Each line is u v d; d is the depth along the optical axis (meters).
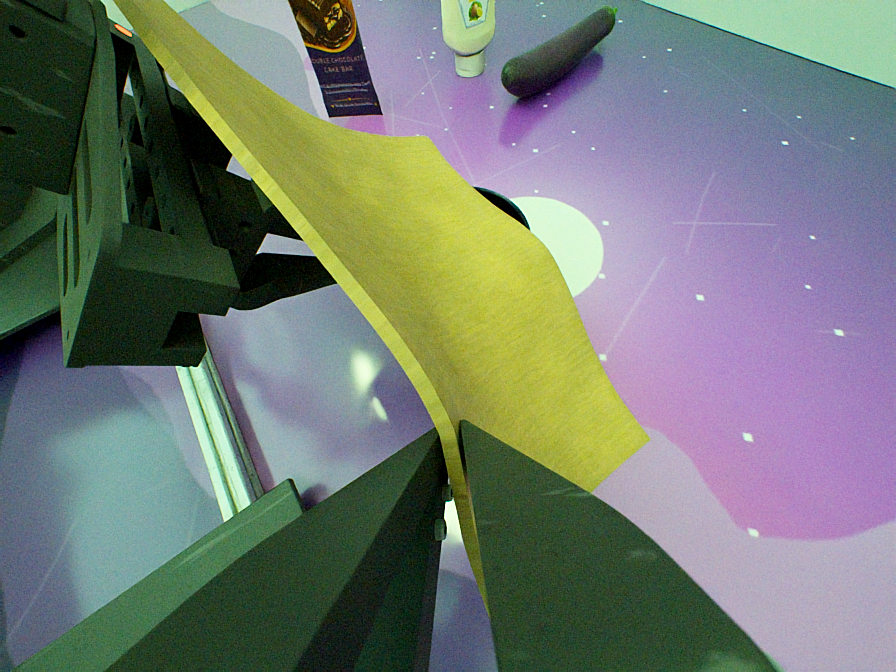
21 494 0.264
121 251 0.068
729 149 0.360
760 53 0.430
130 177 0.121
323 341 0.300
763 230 0.310
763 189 0.331
